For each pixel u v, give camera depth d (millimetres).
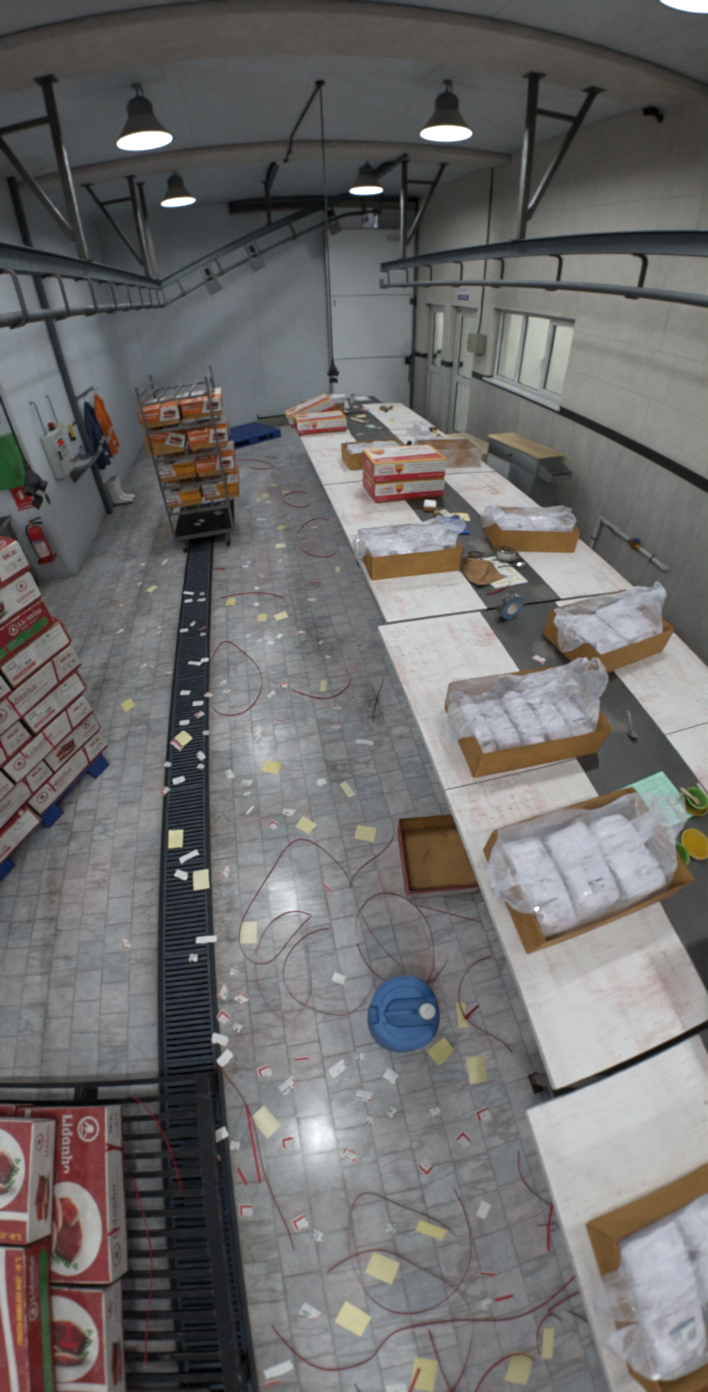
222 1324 910
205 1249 1086
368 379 8255
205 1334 883
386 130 3212
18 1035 1711
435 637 2313
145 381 7618
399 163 3959
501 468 4699
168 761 2870
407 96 2478
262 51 1703
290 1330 970
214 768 2820
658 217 2470
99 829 2526
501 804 1624
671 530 3382
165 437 4044
